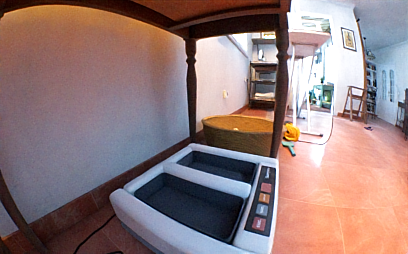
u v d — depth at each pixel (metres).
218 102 1.202
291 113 2.078
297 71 2.261
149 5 0.298
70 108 0.296
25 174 0.191
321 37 0.712
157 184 0.383
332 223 0.261
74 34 0.253
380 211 0.165
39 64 0.197
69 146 0.305
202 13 0.366
